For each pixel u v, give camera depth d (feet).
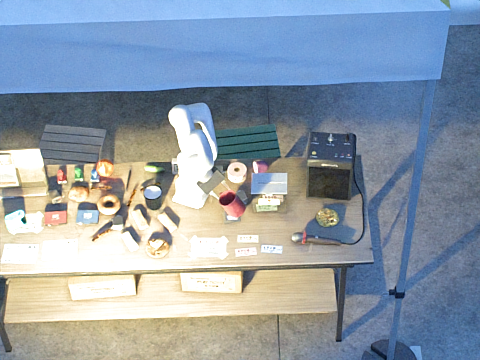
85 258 15.921
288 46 11.863
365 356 17.222
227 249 15.954
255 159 17.003
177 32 11.674
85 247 16.043
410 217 14.257
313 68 12.114
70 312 17.288
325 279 17.548
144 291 17.496
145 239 16.104
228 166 16.762
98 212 16.366
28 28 11.596
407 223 14.353
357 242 15.971
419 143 13.161
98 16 11.572
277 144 18.356
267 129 18.570
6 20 11.572
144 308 17.298
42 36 11.687
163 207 16.465
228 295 17.407
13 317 17.260
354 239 16.006
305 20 11.586
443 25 11.680
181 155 15.885
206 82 12.273
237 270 15.928
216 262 15.816
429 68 12.160
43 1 11.646
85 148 18.411
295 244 15.977
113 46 11.819
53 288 17.579
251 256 15.865
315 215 16.297
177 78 12.206
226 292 17.427
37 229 16.268
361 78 12.249
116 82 12.218
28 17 11.581
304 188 16.621
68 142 18.515
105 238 16.135
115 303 17.370
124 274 15.947
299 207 16.398
